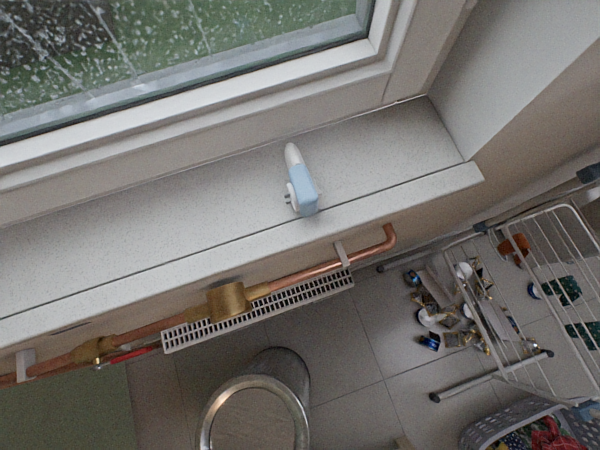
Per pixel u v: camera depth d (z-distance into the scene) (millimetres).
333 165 407
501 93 315
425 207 615
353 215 385
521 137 386
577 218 1008
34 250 383
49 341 594
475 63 335
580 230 1088
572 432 1248
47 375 699
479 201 797
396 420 1281
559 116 359
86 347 573
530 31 265
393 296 1432
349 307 1423
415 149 411
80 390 1021
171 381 1349
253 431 775
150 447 1276
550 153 536
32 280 371
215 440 770
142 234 385
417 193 392
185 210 393
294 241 377
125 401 1216
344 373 1340
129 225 389
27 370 572
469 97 361
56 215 396
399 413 1288
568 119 382
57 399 928
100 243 383
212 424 780
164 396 1332
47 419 876
